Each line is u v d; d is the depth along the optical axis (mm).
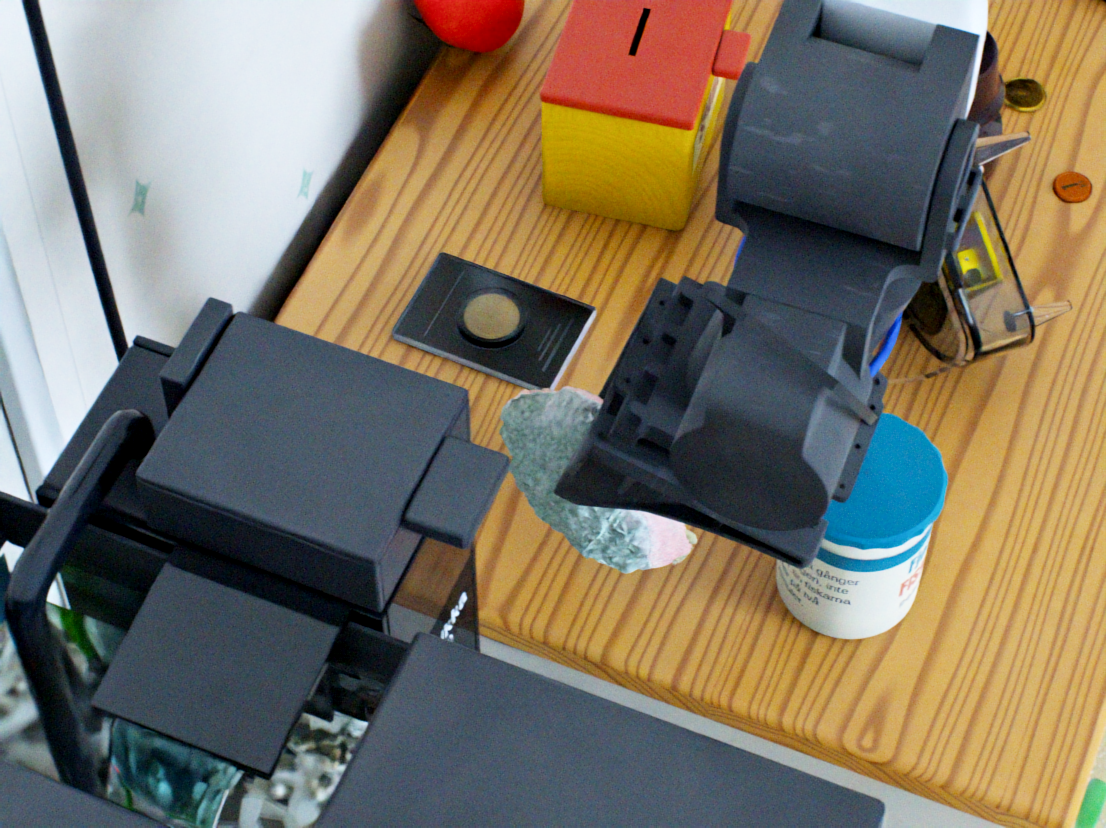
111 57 954
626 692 1098
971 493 1116
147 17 973
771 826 714
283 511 746
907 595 1057
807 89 802
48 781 695
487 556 1096
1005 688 1058
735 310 821
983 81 1158
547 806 717
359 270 1189
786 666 1064
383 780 722
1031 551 1098
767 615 1079
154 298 1071
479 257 1194
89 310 1011
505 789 720
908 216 800
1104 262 1193
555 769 724
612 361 1158
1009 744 1042
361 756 726
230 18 1050
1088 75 1264
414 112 1248
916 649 1069
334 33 1172
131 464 797
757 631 1074
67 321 994
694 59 1157
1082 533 1104
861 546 1003
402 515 747
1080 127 1244
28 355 942
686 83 1148
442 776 723
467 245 1198
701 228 1205
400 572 766
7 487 991
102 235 999
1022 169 1228
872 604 1045
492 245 1199
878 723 1048
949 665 1064
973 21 816
